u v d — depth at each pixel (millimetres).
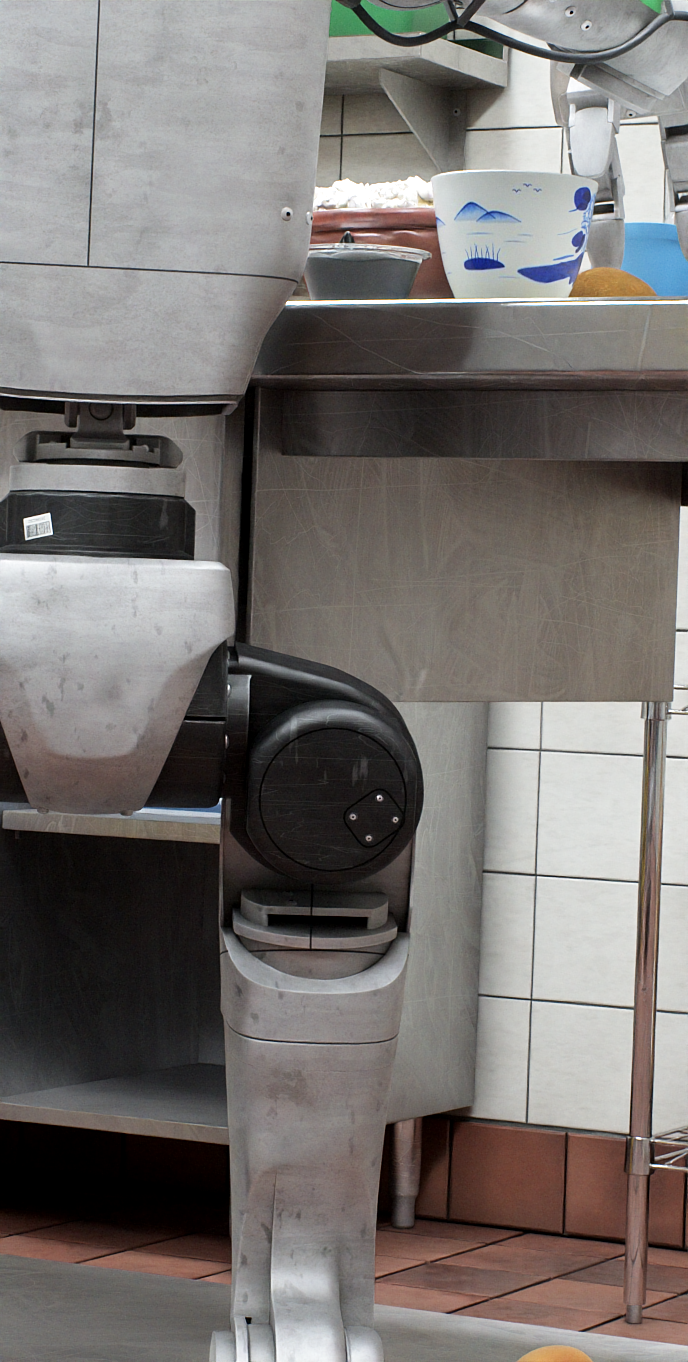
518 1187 4443
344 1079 1753
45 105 1671
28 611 1684
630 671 2306
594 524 2248
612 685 2282
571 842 4421
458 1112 4490
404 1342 2401
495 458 1837
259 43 1679
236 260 1684
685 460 1788
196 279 1683
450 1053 4407
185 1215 4474
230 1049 1774
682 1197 4340
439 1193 4494
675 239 2283
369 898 1787
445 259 1946
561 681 2213
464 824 4419
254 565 1873
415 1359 2346
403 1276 4102
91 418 1721
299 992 1747
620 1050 4387
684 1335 3813
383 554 2000
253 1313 1771
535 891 4448
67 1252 4181
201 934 4632
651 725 3860
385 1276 4117
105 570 1690
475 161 4493
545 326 1745
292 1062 1749
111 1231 4338
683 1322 3891
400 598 2020
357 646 1976
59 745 1687
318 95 1699
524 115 4461
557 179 1915
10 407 1788
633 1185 3865
